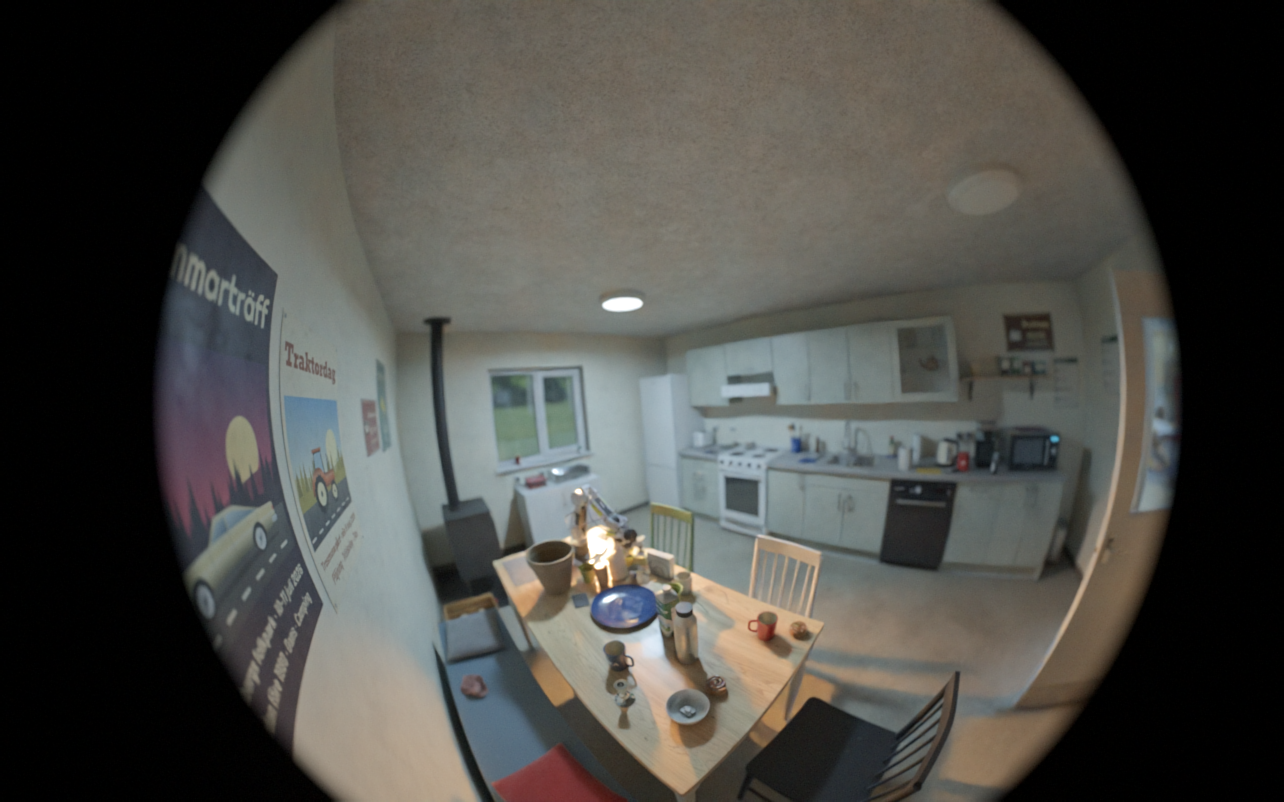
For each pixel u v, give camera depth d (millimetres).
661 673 755
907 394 2010
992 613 916
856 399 2357
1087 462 756
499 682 832
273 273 198
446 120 413
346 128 245
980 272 1340
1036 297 1149
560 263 1517
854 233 1230
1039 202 422
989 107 222
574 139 637
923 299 2016
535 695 805
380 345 1381
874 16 163
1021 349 1349
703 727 524
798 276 1954
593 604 1127
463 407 2589
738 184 927
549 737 605
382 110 272
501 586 2196
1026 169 328
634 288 2112
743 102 527
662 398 3742
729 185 936
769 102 516
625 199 1001
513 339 2972
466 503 2279
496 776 370
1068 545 795
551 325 2940
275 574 144
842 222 1139
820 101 476
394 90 241
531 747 541
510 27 227
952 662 784
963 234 951
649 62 398
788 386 2851
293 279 282
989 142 340
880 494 2018
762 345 3021
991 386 1614
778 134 641
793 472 2620
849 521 2219
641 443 4221
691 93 504
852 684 987
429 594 1538
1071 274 739
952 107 306
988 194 530
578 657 821
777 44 322
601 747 814
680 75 443
